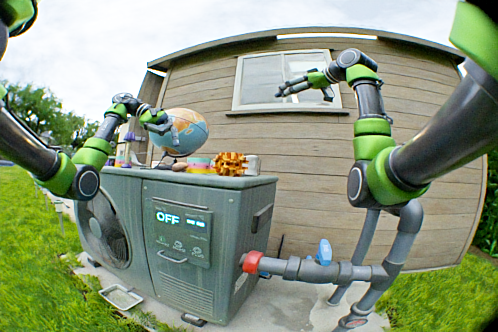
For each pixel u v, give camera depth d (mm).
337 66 293
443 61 442
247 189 388
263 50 1001
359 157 259
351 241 787
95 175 320
